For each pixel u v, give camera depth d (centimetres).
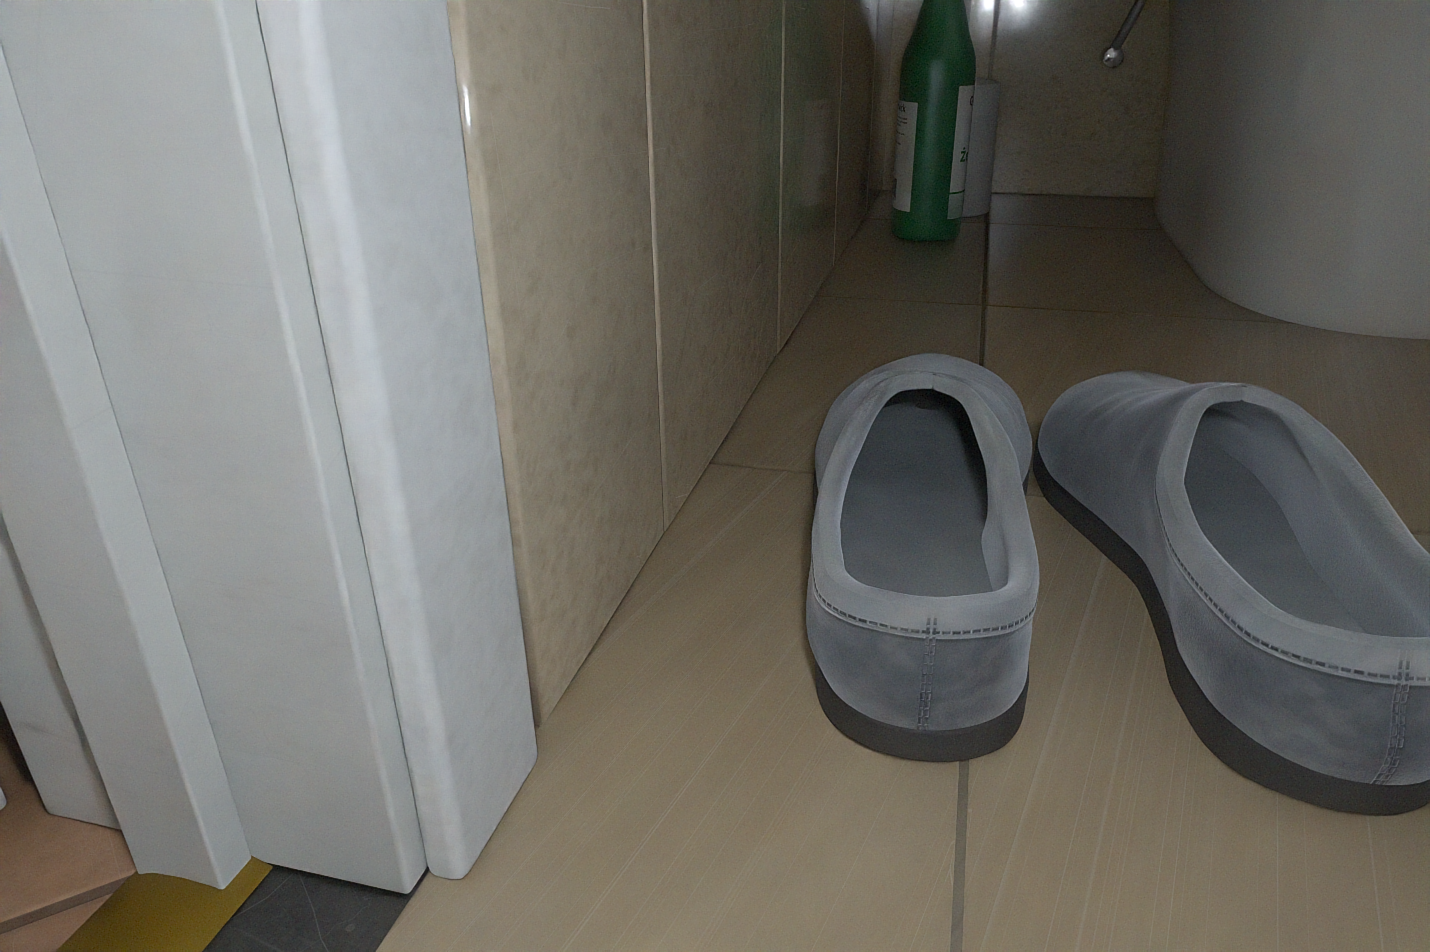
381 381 19.7
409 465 21.0
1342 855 26.3
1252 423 41.0
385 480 20.5
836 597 29.0
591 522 33.6
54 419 19.6
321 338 19.7
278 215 18.1
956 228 96.5
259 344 19.0
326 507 20.4
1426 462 48.9
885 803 28.2
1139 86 112.3
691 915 24.8
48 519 20.9
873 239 97.9
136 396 20.4
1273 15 65.7
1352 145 63.4
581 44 28.8
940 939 24.1
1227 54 73.6
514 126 25.2
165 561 22.3
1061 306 75.2
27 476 20.5
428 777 24.1
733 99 46.6
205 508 21.3
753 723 31.5
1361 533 32.9
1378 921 24.4
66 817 28.2
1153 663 34.1
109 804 27.2
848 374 61.7
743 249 51.9
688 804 28.3
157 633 22.4
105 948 23.7
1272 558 38.0
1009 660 28.6
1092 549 41.3
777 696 32.7
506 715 27.1
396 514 20.9
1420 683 25.6
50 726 26.3
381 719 23.3
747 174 51.0
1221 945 23.8
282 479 20.3
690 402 44.5
